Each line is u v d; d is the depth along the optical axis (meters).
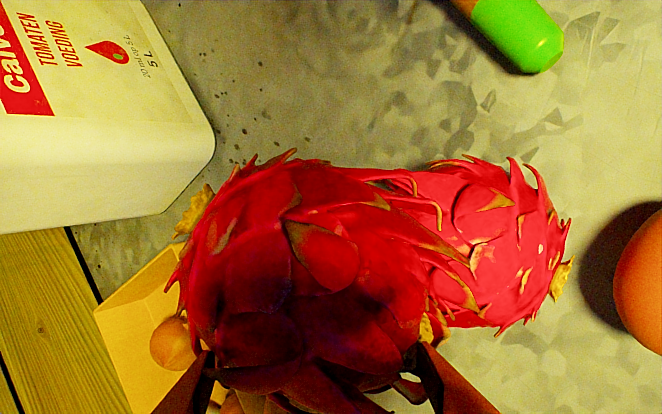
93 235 0.596
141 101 0.412
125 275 0.571
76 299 0.582
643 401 0.301
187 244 0.184
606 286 0.305
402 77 0.361
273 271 0.167
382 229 0.186
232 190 0.187
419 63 0.353
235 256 0.173
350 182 0.190
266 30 0.422
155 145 0.406
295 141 0.419
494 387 0.350
